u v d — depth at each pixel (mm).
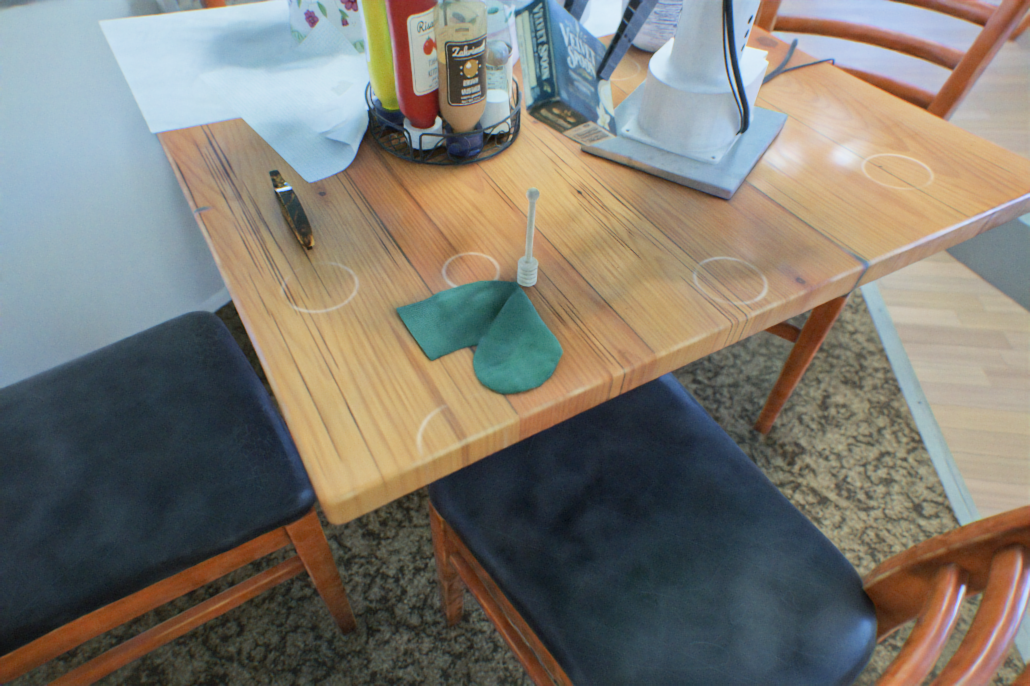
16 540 775
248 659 1140
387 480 519
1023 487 1415
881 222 752
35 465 839
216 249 692
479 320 631
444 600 1083
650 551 777
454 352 607
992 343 1682
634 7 594
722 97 764
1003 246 1771
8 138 1179
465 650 1153
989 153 844
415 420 554
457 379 585
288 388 573
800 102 929
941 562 677
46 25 1162
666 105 787
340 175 790
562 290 668
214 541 795
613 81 965
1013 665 1185
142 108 863
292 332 618
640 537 788
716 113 778
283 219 730
